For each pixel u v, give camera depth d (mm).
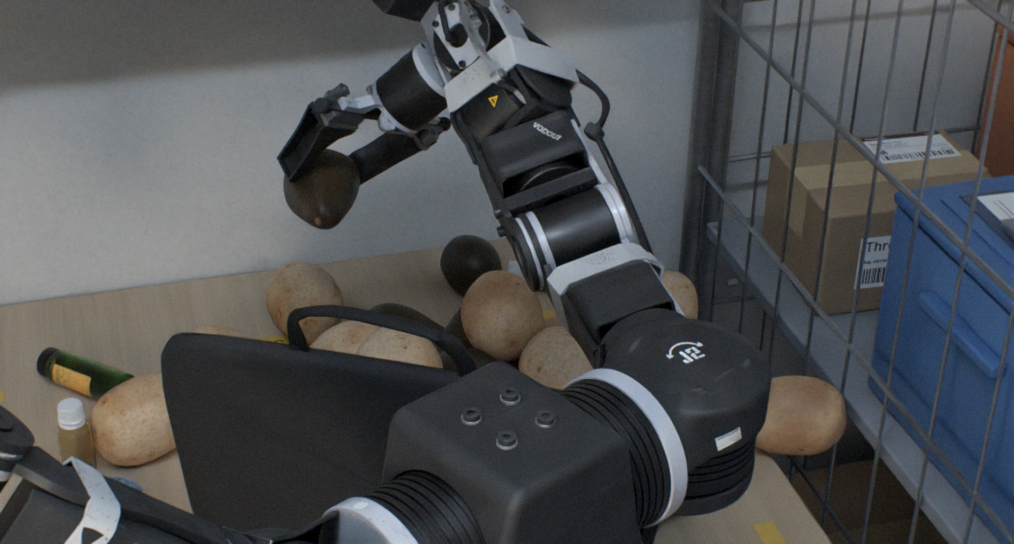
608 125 1846
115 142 1693
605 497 937
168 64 1665
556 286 1168
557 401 955
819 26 1856
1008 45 1801
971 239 1410
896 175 1708
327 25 1691
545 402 954
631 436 976
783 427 1494
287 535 891
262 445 1279
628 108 1842
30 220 1711
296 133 1380
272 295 1662
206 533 830
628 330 1066
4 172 1676
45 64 1630
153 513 808
